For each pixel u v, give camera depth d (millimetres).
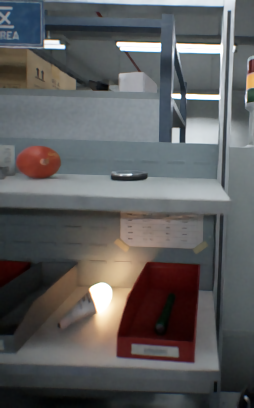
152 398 512
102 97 577
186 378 306
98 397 511
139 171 446
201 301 453
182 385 484
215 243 469
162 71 561
